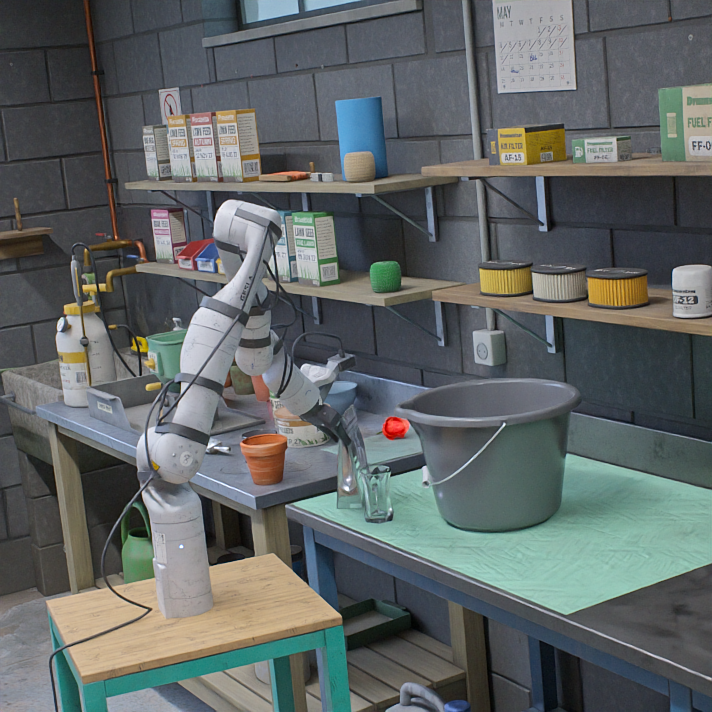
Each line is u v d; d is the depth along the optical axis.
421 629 3.910
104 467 4.685
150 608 2.430
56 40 5.100
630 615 2.194
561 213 3.076
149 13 4.703
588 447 3.107
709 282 2.466
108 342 4.344
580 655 2.230
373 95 3.631
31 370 5.105
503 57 3.143
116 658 2.261
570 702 3.375
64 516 4.457
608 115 2.897
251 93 4.194
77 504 4.452
